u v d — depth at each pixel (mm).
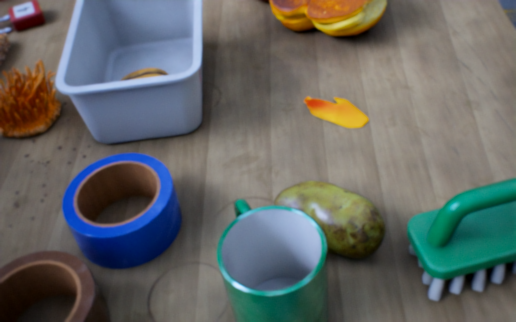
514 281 539
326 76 759
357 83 744
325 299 495
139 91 655
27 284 559
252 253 527
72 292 573
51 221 645
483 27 793
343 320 531
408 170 640
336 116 700
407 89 727
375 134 681
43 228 639
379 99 720
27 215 654
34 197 671
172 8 809
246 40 829
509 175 621
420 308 531
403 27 811
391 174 639
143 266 592
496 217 533
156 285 576
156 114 682
